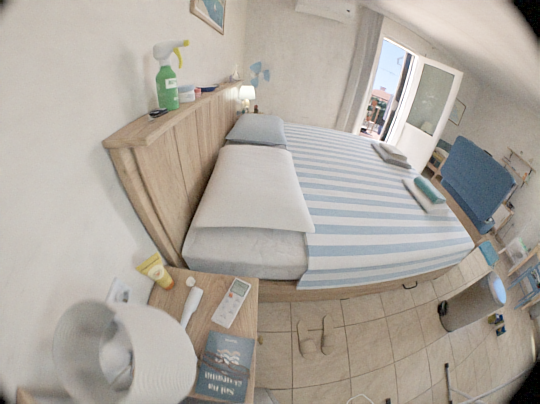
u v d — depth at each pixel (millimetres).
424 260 583
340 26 1482
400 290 910
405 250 596
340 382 518
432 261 621
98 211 260
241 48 1666
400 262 568
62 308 136
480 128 1529
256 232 663
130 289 338
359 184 960
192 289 451
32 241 107
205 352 314
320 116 2512
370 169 1134
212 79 888
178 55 298
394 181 1050
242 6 1170
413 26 1090
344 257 580
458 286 814
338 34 1576
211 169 982
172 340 184
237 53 1486
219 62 945
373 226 705
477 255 1027
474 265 934
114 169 301
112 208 304
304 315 841
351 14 1215
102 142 244
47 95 100
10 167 69
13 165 74
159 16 263
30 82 63
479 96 1303
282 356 662
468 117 1784
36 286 98
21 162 86
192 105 422
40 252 119
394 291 911
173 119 329
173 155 489
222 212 602
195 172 713
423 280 845
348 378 529
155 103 410
